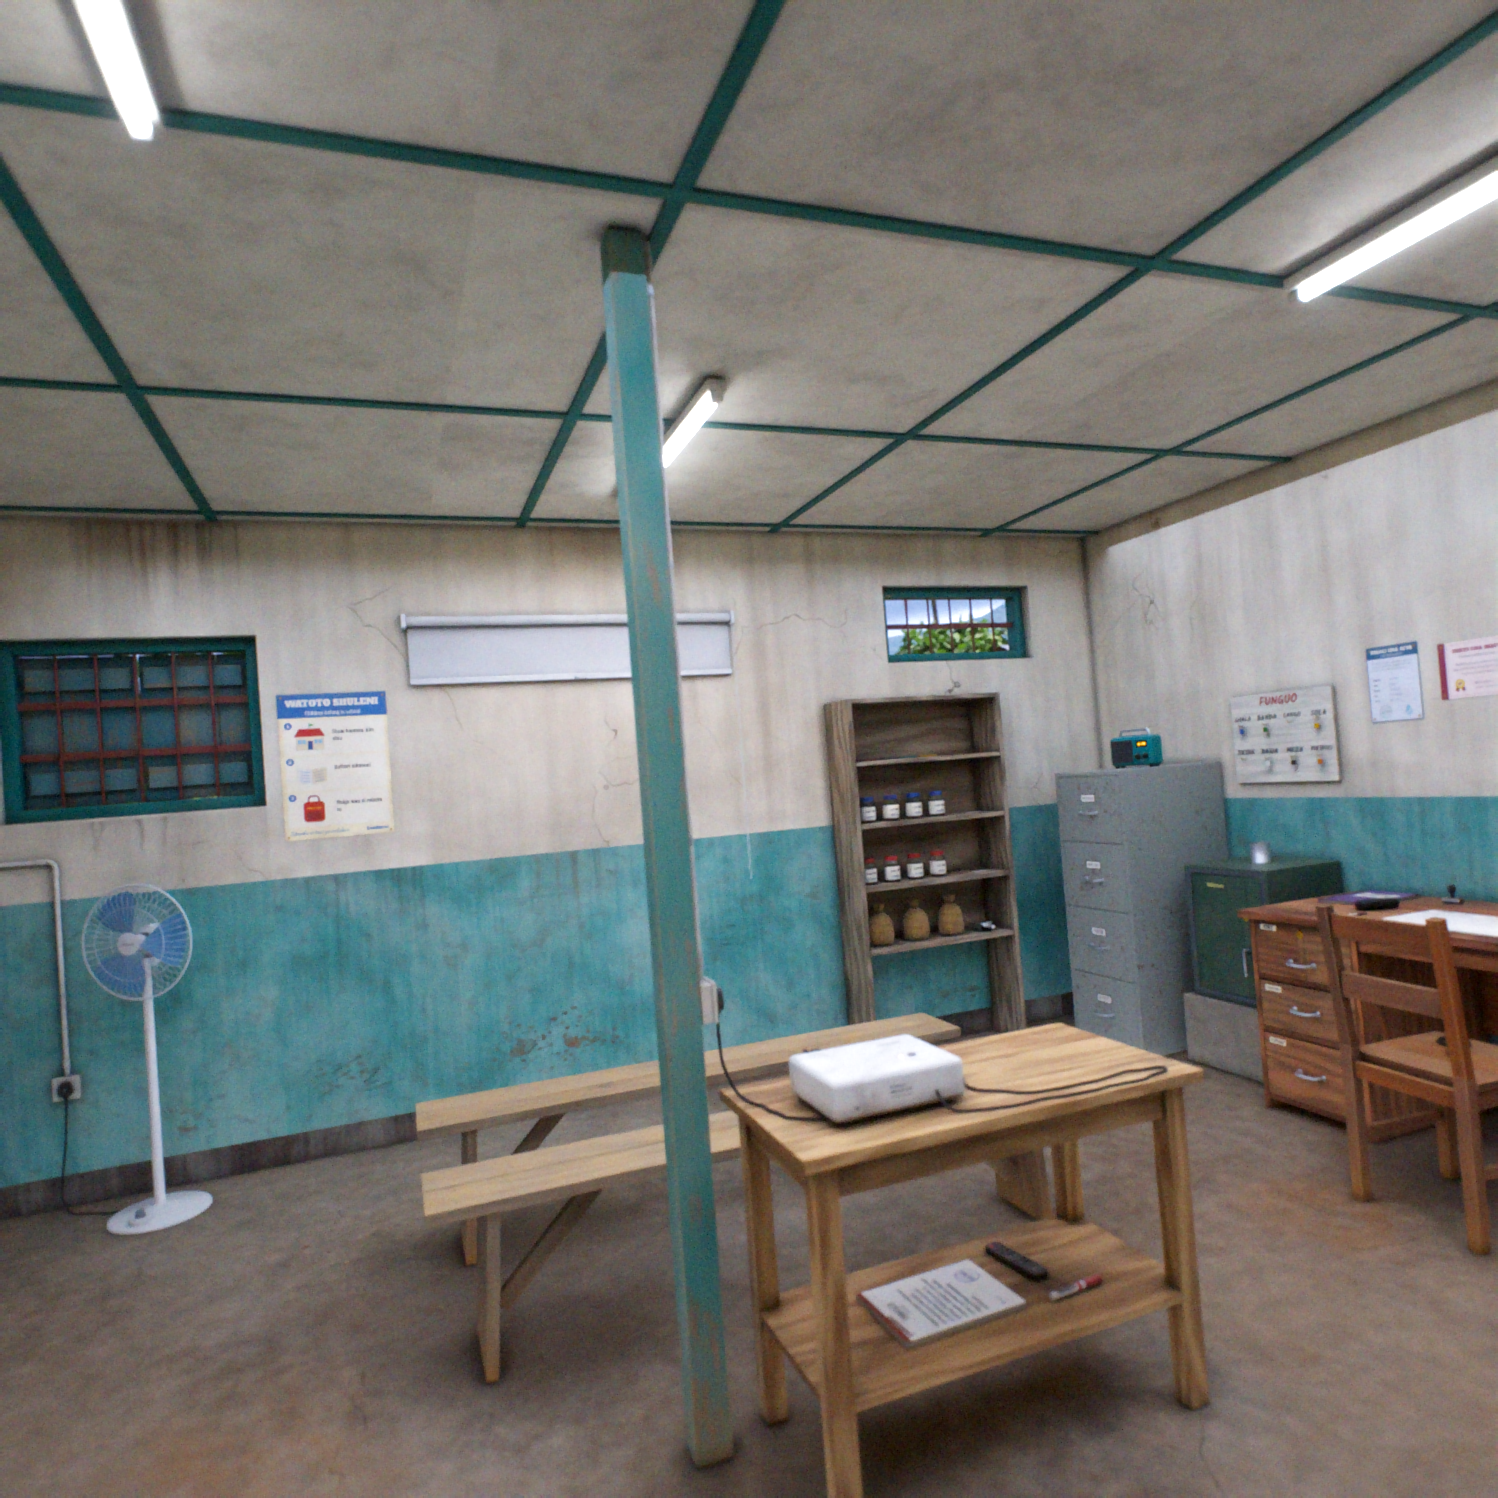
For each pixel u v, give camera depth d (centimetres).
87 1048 369.9
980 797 508.8
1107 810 454.5
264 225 198.5
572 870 437.7
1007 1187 310.9
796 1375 230.1
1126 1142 351.2
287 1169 386.5
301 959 397.2
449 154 179.7
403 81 161.7
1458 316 286.9
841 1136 186.5
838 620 490.5
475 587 428.5
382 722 412.2
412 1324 265.1
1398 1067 283.6
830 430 341.7
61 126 166.1
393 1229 325.0
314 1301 281.5
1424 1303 239.9
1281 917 359.6
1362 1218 283.9
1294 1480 186.1
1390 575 382.7
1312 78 177.8
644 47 158.2
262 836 394.3
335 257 212.0
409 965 411.6
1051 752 532.5
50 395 269.1
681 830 205.8
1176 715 490.2
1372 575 389.6
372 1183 365.7
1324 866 407.1
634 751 450.3
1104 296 255.6
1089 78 173.4
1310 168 206.1
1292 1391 211.4
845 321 260.5
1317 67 175.0
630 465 205.8
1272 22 163.1
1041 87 174.8
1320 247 240.0
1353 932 286.8
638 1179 249.5
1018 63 168.3
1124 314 269.0
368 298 230.2
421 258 214.9
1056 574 539.3
